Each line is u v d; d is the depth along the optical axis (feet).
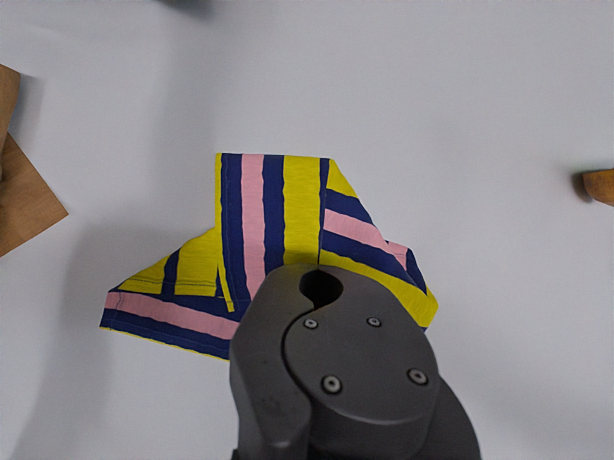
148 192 0.604
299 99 0.622
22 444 0.603
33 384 0.600
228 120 0.612
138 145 0.599
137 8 0.589
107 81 0.589
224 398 0.634
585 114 0.678
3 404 0.597
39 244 0.591
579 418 0.707
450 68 0.647
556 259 0.686
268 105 0.617
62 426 0.608
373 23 0.629
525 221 0.675
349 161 0.636
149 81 0.596
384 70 0.635
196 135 0.608
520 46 0.658
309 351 0.203
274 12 0.611
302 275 0.381
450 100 0.650
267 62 0.614
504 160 0.666
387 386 0.175
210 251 0.589
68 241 0.595
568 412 0.704
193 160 0.609
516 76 0.660
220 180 0.587
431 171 0.652
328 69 0.625
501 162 0.665
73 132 0.588
